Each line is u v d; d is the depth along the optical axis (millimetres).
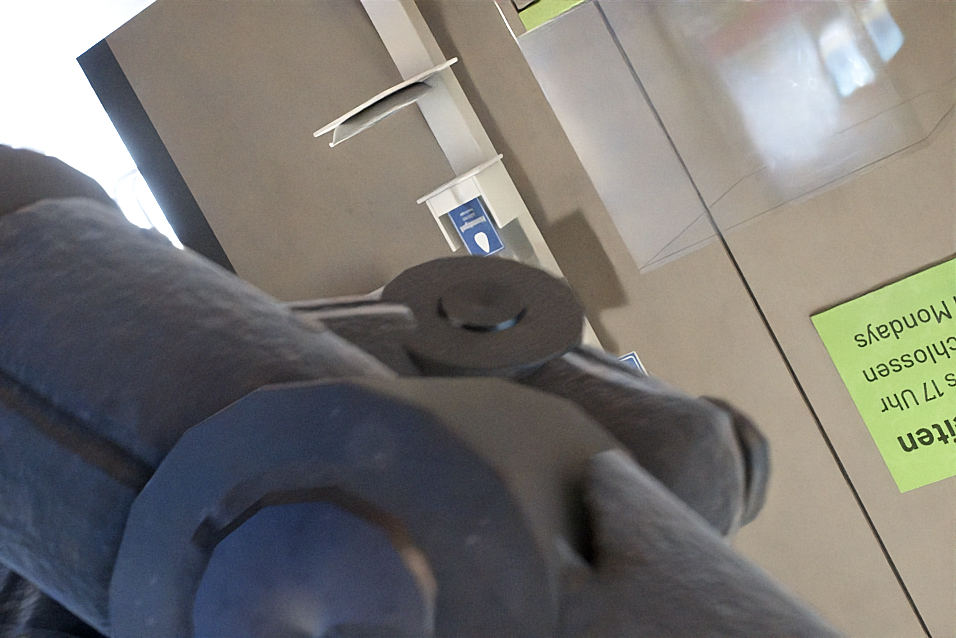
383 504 73
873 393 2403
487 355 117
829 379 2433
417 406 73
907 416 2392
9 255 85
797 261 2389
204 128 2792
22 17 518
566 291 125
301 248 2789
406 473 73
